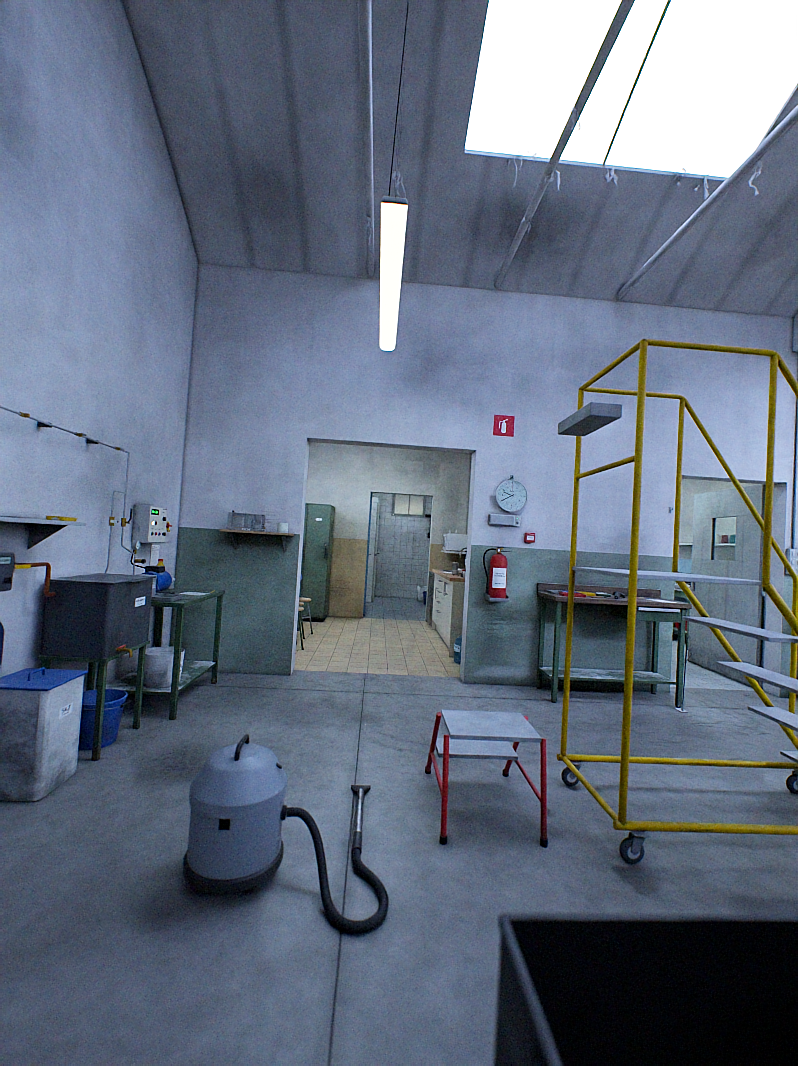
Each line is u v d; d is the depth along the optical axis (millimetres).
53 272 2588
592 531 4629
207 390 4456
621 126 3579
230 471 4447
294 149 3742
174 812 2174
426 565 11344
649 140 3651
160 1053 1172
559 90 3403
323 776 2587
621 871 1954
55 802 2196
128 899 1650
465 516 8097
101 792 2301
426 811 2307
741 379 4760
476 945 1547
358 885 1784
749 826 2042
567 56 3239
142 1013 1266
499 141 3684
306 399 4506
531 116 3542
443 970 1448
